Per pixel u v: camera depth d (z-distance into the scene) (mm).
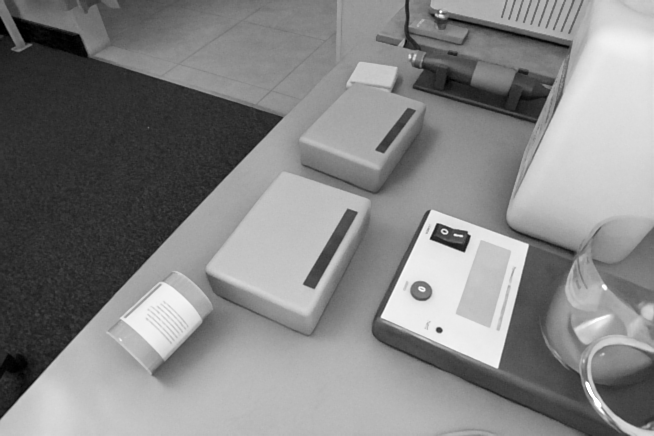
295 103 2012
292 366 367
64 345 1206
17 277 1360
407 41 807
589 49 308
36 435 325
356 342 382
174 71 2212
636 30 290
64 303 1298
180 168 1710
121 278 1362
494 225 474
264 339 384
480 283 376
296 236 405
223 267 381
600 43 299
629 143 333
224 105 2002
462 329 347
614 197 372
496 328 347
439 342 340
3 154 1775
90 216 1539
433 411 342
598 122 334
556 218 418
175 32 2516
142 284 421
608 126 332
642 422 296
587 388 211
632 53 290
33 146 1809
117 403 344
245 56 2313
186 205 1576
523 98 600
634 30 290
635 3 310
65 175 1685
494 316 355
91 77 2183
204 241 458
